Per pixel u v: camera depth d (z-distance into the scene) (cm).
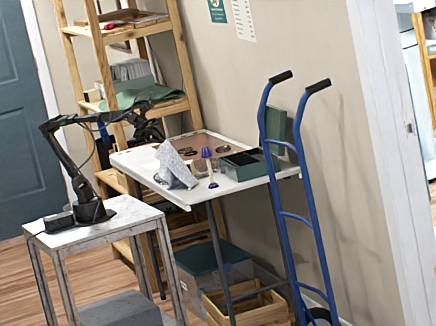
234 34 524.8
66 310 483.8
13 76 749.8
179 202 478.1
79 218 502.1
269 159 460.5
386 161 412.3
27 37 748.5
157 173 515.7
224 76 553.4
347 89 427.2
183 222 638.8
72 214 501.1
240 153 502.6
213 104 580.7
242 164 483.4
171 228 637.1
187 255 571.1
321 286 506.8
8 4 741.8
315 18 437.1
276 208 465.3
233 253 559.5
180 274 563.2
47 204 768.1
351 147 437.7
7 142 754.2
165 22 585.9
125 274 643.0
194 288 547.1
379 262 441.9
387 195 416.3
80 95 653.2
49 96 756.9
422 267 421.1
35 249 521.1
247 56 516.7
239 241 601.1
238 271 609.5
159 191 504.2
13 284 667.1
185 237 590.0
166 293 599.5
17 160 757.9
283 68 480.5
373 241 441.9
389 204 416.8
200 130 593.1
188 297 561.6
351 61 417.7
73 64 649.5
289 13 459.1
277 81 456.6
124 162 558.3
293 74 472.1
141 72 635.0
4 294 652.7
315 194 484.6
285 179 513.2
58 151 496.4
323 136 460.1
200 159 522.9
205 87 585.5
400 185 414.9
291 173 481.5
